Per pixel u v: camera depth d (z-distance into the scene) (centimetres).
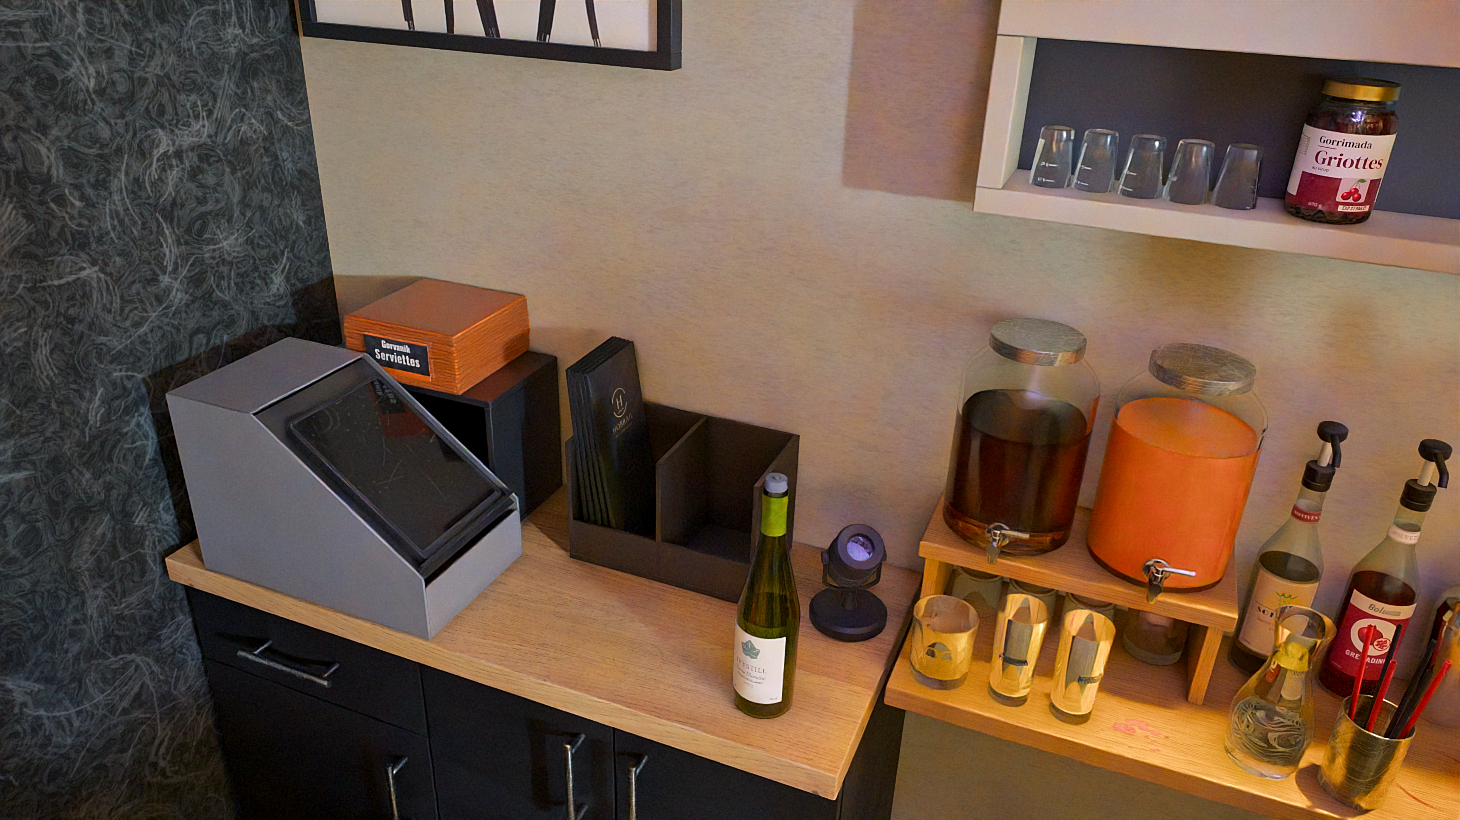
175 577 157.0
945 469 150.4
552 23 143.7
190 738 171.6
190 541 163.5
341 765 164.5
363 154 168.2
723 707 130.9
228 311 161.5
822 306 147.6
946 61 128.0
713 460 161.8
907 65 130.0
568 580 154.1
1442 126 110.3
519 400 159.9
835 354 149.8
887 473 154.4
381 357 155.3
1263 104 115.8
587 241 158.4
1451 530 127.1
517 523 156.6
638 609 148.3
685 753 133.1
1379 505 129.2
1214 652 127.2
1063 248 131.6
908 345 144.9
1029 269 134.3
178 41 144.2
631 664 137.7
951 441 148.3
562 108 151.0
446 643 140.4
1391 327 120.8
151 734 163.8
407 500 142.2
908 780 176.6
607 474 152.2
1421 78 109.3
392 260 174.7
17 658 140.0
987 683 133.4
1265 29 102.9
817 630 145.3
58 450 139.6
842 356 149.5
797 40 134.0
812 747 125.2
